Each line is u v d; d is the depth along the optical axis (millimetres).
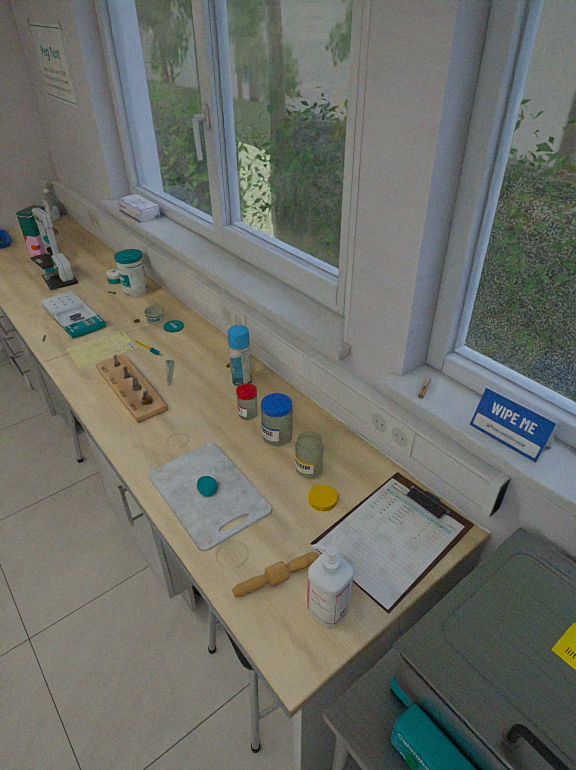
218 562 1144
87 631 1810
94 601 1899
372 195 1086
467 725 734
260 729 1563
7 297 2151
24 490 2327
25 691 1654
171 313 2027
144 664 1719
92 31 1952
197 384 1660
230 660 1726
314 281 1465
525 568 918
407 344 1183
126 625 1826
